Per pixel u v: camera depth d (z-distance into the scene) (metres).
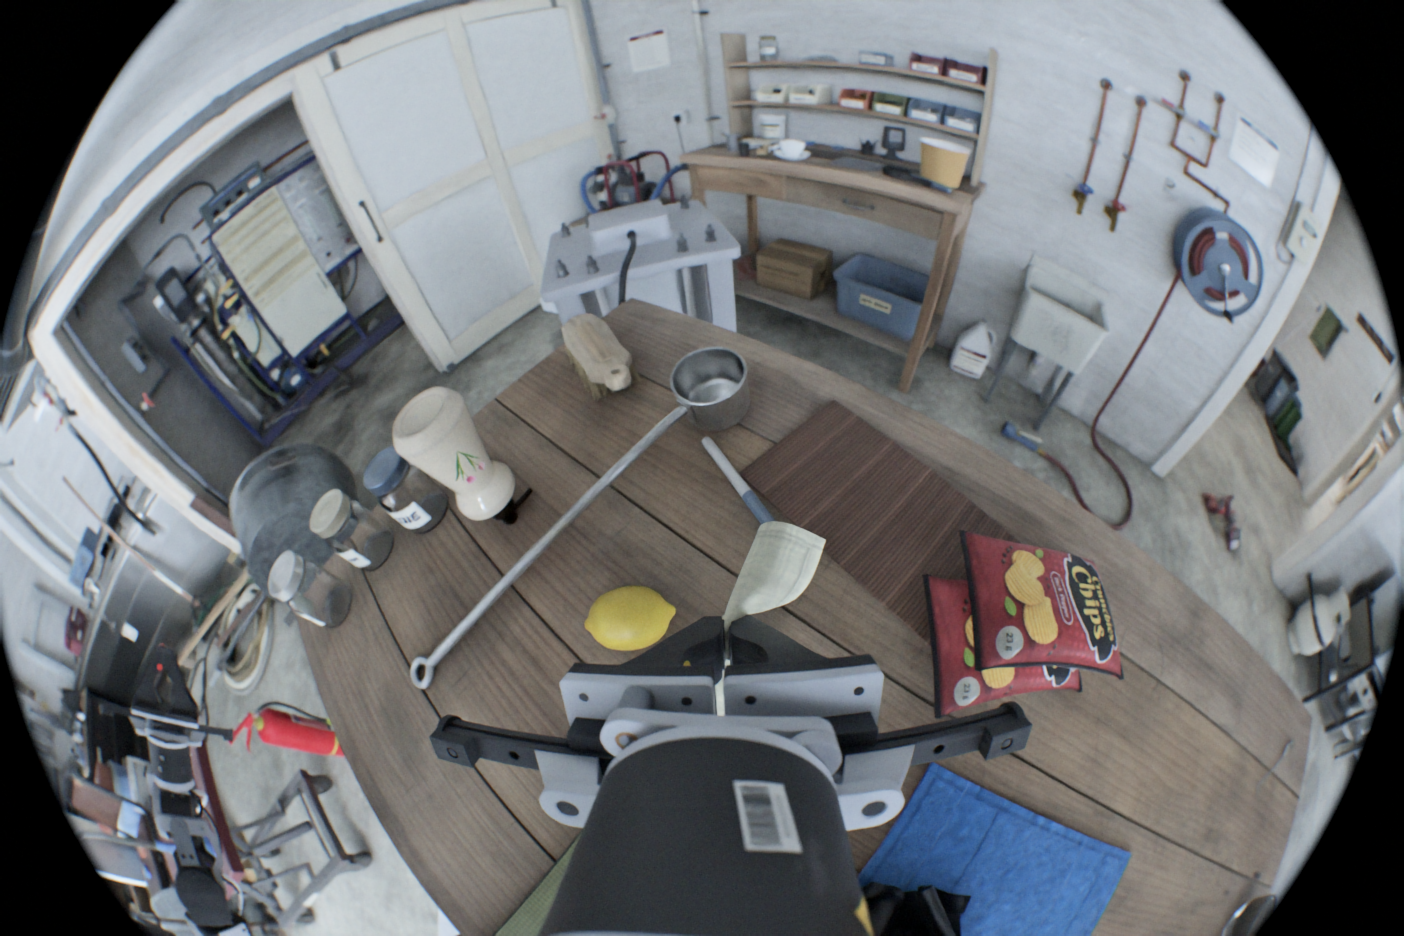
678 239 0.769
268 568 0.984
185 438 1.146
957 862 0.191
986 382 1.624
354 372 2.460
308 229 1.659
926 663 0.295
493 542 0.412
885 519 0.372
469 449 0.312
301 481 1.080
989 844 0.192
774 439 0.448
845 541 0.365
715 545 0.384
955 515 0.364
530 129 1.650
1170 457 1.102
